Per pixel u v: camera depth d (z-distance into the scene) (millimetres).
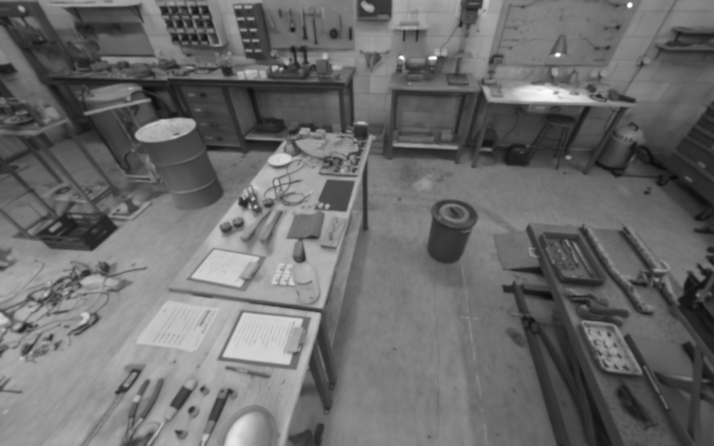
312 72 3124
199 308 980
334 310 1722
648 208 2660
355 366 1647
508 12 2742
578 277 1361
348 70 3158
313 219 1294
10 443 1405
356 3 2898
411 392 1540
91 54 3313
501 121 3452
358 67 3296
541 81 3105
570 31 2765
